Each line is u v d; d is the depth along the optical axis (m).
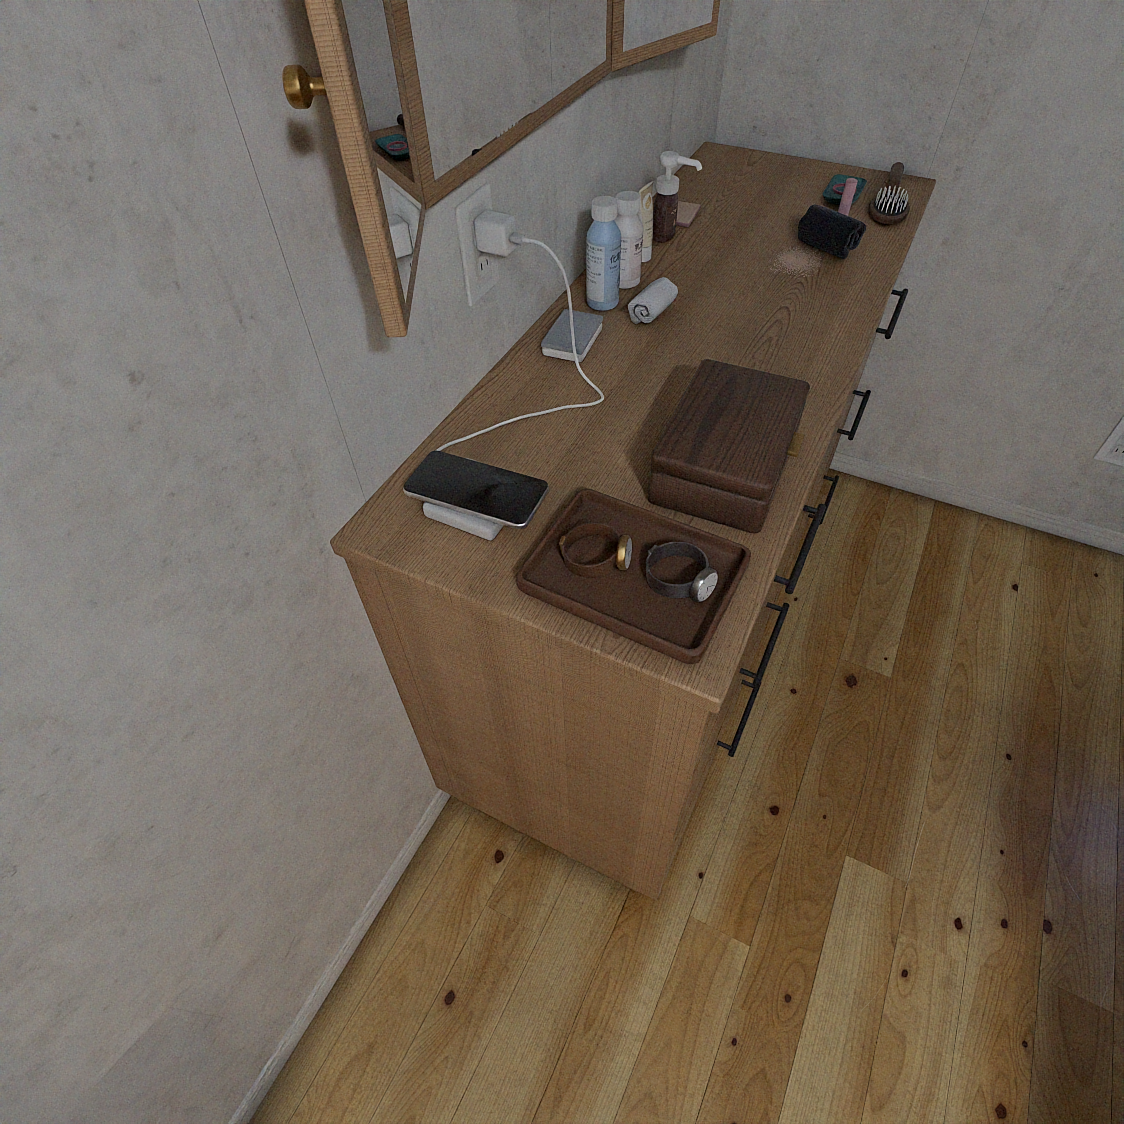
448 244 0.803
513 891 1.287
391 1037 1.151
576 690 0.787
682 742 0.759
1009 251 1.415
